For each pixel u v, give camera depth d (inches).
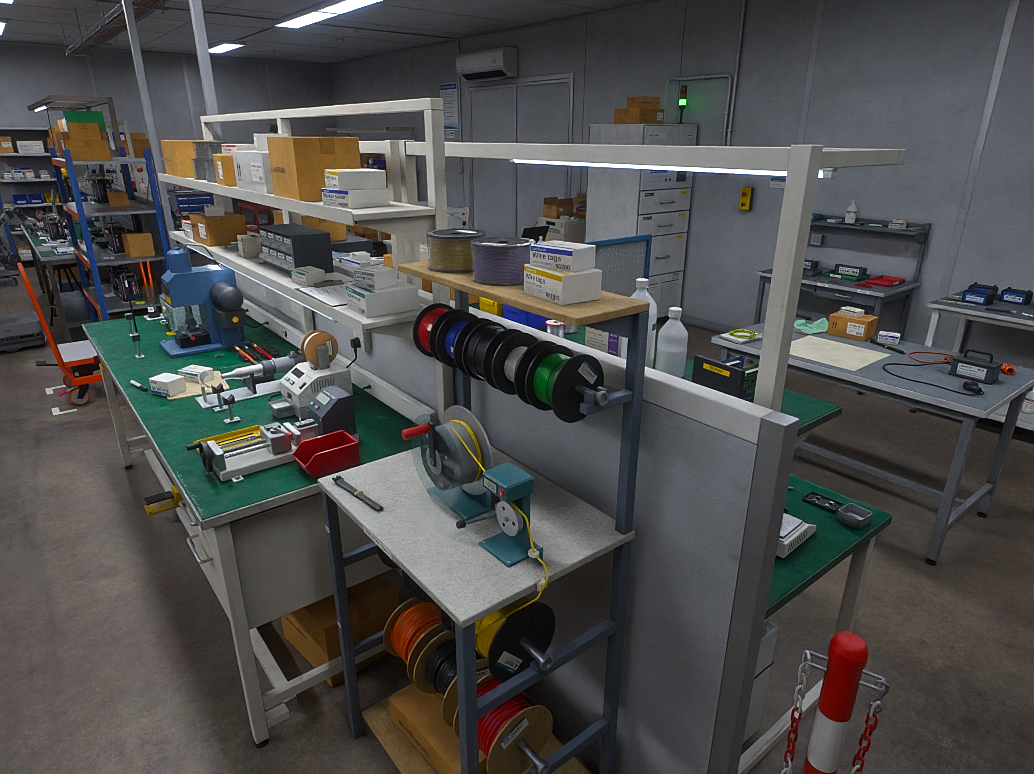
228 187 98.94
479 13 267.97
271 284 93.14
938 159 181.23
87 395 181.46
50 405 181.28
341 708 85.51
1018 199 169.19
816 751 50.75
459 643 50.23
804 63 203.76
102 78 379.24
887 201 193.90
